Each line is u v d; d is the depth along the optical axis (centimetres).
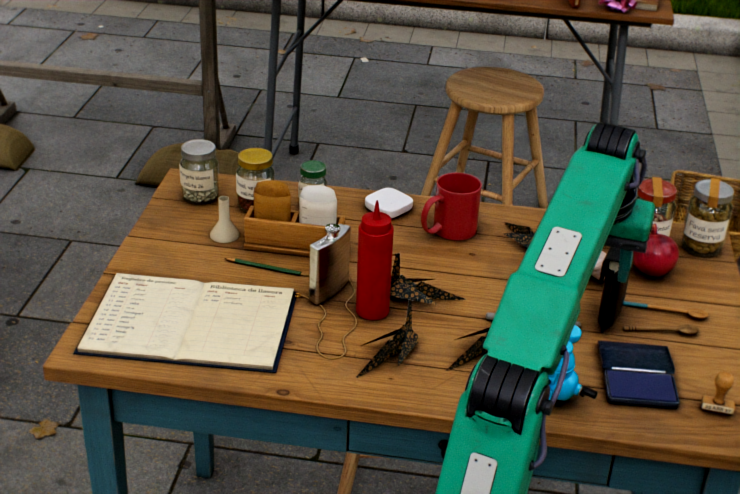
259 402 167.9
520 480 113.8
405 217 212.2
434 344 179.1
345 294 189.9
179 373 170.6
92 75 374.6
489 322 184.7
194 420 177.8
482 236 207.4
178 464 261.7
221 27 491.5
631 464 169.0
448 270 197.4
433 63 466.7
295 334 180.0
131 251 198.7
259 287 189.1
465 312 186.8
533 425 112.9
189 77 445.8
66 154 387.7
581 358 177.5
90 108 418.9
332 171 384.5
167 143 397.5
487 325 184.0
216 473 259.7
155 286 188.2
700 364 177.3
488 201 371.2
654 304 190.9
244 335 177.7
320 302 186.9
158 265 195.3
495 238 207.0
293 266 196.6
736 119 431.1
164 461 262.4
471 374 116.1
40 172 376.3
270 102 335.6
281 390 168.1
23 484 254.4
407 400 167.3
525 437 113.1
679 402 167.4
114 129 405.1
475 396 113.9
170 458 263.3
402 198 214.1
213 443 256.3
